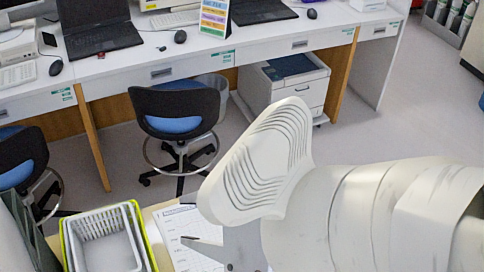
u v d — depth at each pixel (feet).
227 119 8.615
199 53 5.813
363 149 8.112
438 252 0.393
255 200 0.633
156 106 5.133
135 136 8.049
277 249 0.667
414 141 8.389
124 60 5.486
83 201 6.683
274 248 0.674
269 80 7.177
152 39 5.979
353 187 0.575
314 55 7.945
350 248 0.535
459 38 11.812
